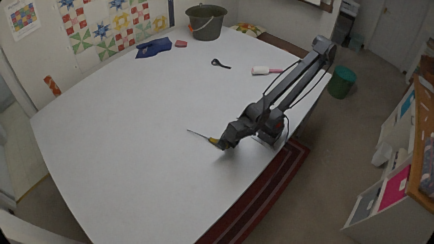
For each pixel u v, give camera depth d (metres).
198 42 1.632
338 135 2.066
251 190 1.679
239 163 0.958
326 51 0.728
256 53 1.550
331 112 2.283
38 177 1.577
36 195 1.445
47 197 1.460
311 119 2.204
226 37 1.697
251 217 1.523
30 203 1.371
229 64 1.442
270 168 1.816
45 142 0.966
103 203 0.789
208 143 1.025
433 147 0.762
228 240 1.397
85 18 1.189
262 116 0.750
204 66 1.420
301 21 2.068
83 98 1.205
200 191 0.864
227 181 0.898
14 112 2.132
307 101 1.233
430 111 1.121
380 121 2.213
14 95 1.004
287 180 1.737
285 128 1.095
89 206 0.769
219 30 1.615
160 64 1.431
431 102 1.199
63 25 1.081
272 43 2.267
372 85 2.691
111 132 1.043
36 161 1.693
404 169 1.031
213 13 1.664
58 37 1.100
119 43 1.558
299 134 1.991
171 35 1.712
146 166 0.929
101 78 1.334
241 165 0.951
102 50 1.467
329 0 1.687
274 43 2.270
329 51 0.720
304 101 1.232
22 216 1.251
